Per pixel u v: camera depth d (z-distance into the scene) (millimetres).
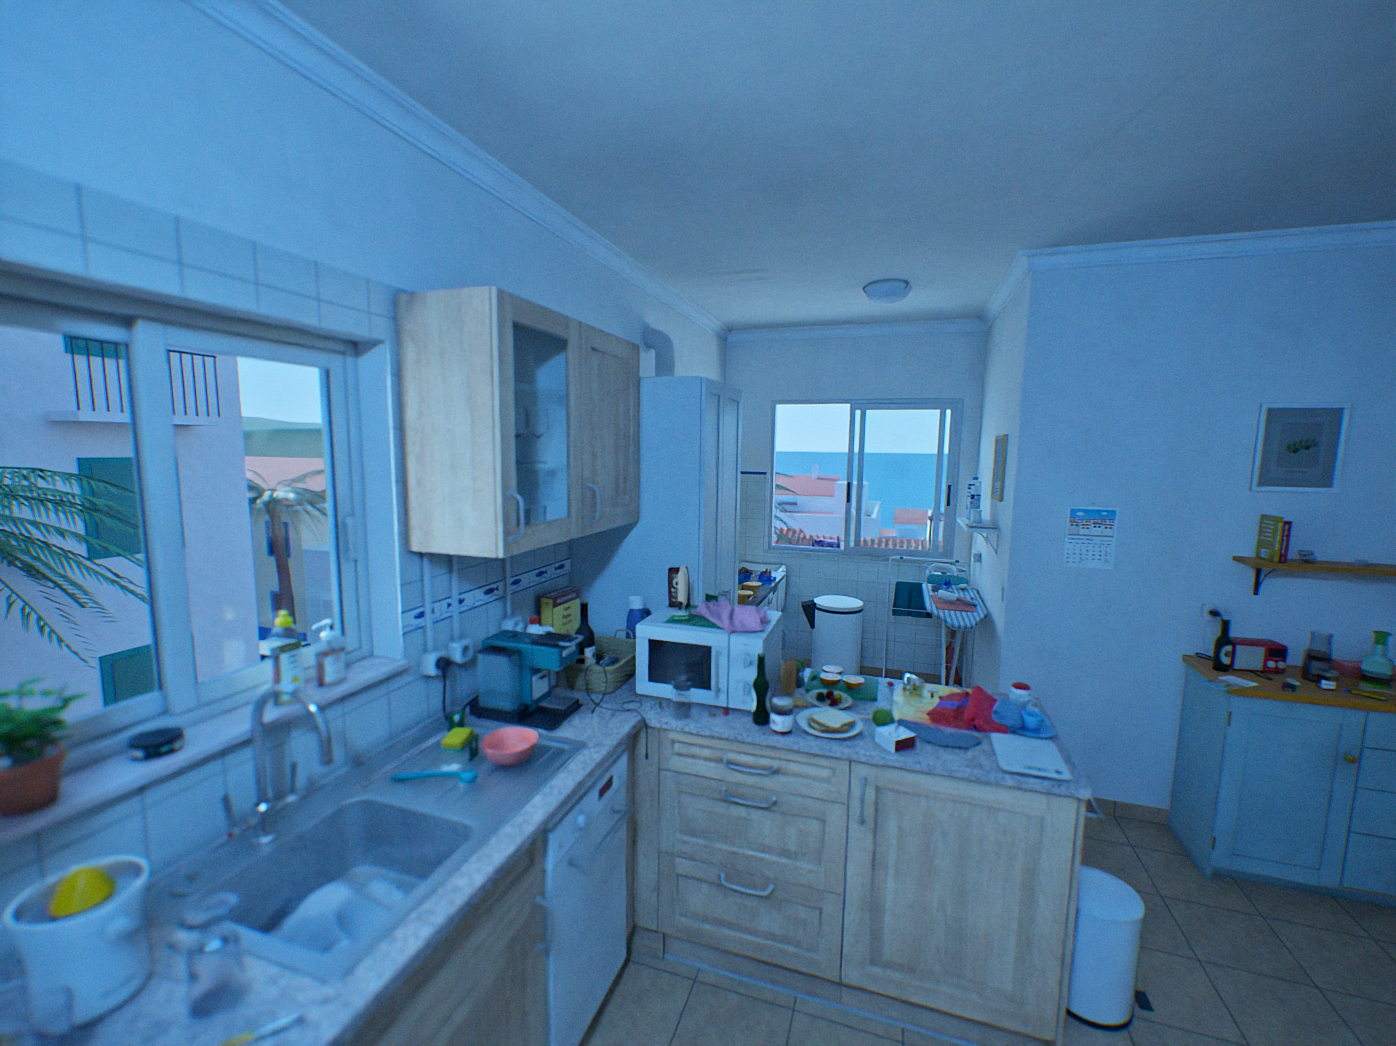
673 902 2017
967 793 1680
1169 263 2685
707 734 1890
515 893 1385
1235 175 2027
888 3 1268
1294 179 2051
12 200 962
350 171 1547
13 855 1003
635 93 1603
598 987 1806
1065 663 2994
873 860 1790
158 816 1201
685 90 1586
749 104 1647
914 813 1734
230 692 1434
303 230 1435
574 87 1580
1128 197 2213
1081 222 2458
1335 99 1588
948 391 4407
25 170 975
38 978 870
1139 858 2681
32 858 1025
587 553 2658
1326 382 2561
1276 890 2494
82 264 1048
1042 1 1257
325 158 1480
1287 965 2128
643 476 2533
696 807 1952
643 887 2050
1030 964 1681
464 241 1956
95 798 1082
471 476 1677
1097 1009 1879
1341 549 2607
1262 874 2472
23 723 1020
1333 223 2434
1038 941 1665
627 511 2437
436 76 1540
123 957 924
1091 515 2883
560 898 1560
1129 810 2969
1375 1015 1942
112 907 900
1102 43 1383
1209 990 2025
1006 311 3482
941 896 1736
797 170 2033
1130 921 1834
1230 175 2028
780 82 1546
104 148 1075
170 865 1226
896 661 4734
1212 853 2520
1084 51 1412
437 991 1152
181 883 1175
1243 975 2085
